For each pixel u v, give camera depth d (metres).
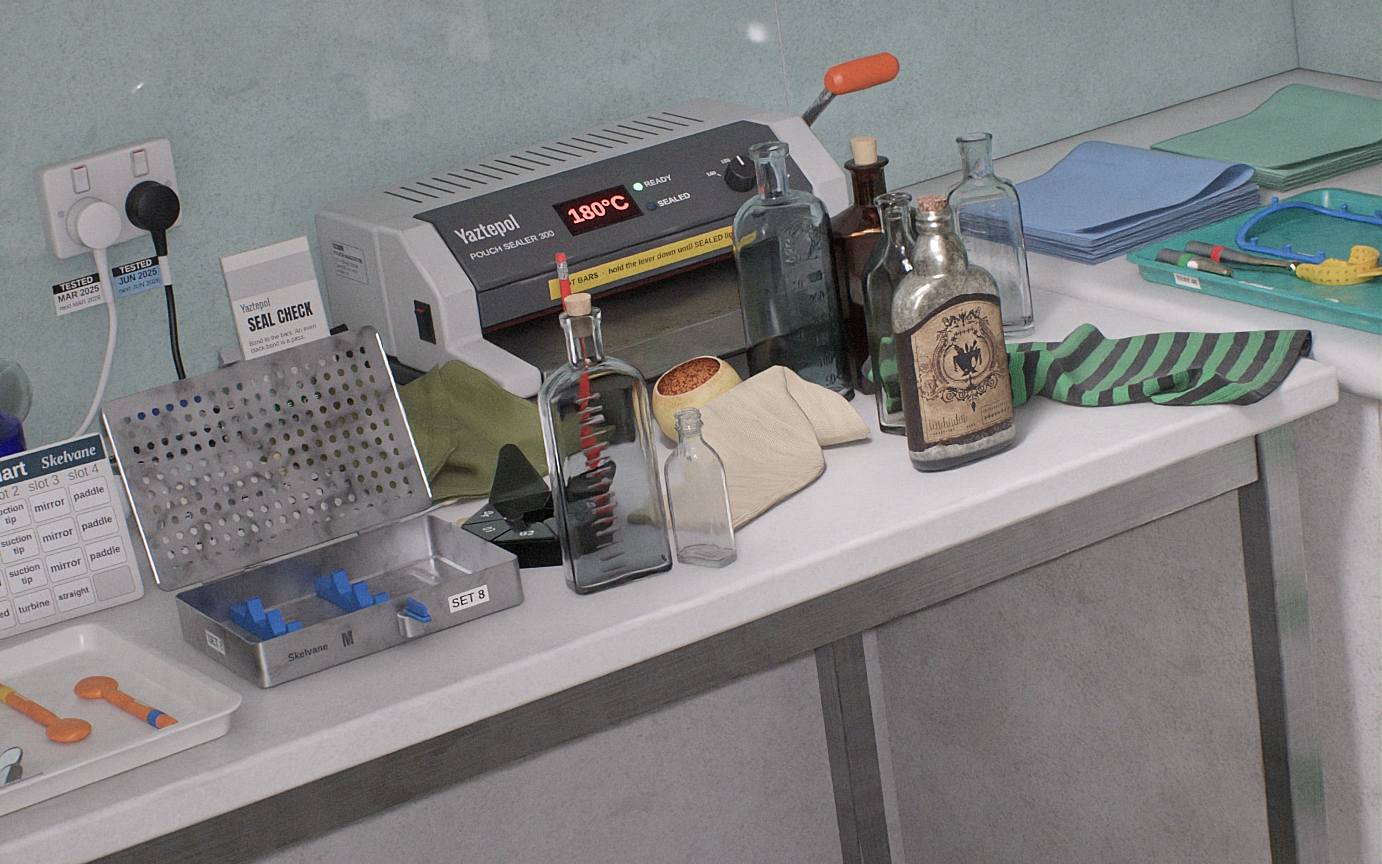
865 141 2.844
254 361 2.618
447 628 2.519
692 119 3.198
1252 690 3.065
